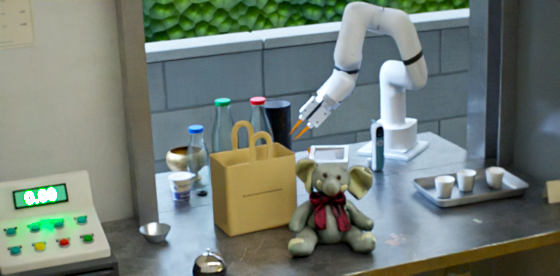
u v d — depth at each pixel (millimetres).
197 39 4144
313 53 4217
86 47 2468
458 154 3029
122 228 2563
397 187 2764
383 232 2445
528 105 2790
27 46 2413
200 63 4057
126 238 2493
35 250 2107
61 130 2507
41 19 2409
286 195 2503
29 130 2479
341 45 2848
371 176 2404
